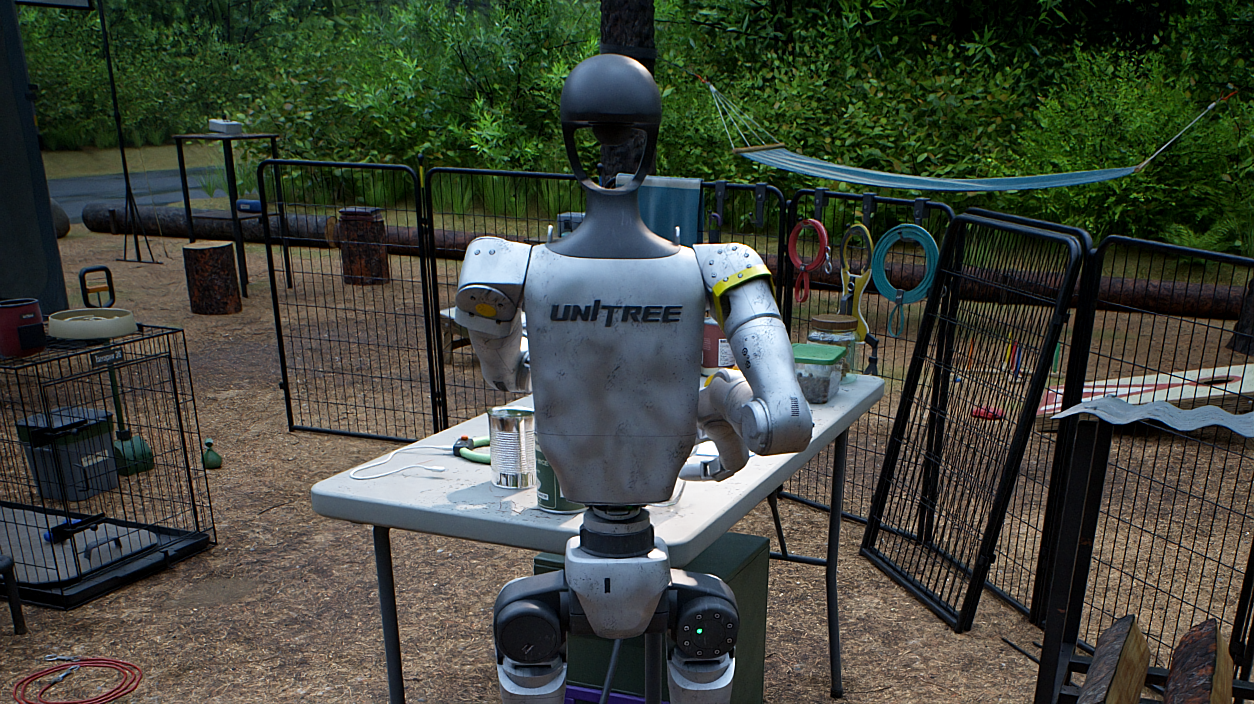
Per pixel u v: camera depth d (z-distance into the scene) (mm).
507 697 1711
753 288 1457
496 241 1458
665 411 1500
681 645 1671
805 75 9944
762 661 2844
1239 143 8667
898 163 8960
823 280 8876
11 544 3669
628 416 1497
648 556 1602
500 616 1628
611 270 1426
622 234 1427
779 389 1420
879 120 9637
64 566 3504
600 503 1551
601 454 1516
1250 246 8692
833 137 9933
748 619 2690
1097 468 2018
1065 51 12173
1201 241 8601
